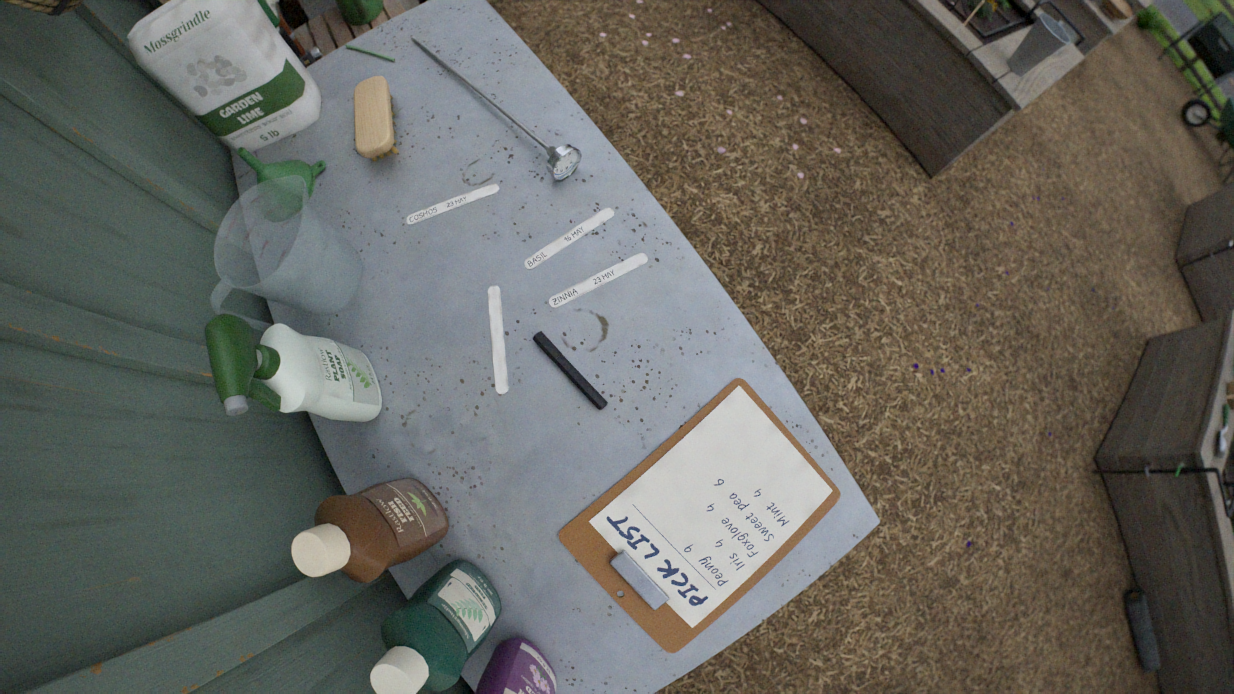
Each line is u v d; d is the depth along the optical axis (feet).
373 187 2.025
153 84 1.470
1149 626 3.501
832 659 3.975
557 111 2.167
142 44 1.110
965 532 4.357
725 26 6.049
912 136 5.409
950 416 4.711
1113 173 6.154
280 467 1.469
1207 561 2.669
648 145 5.387
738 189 5.289
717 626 1.613
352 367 1.585
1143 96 7.392
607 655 1.567
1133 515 4.002
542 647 1.563
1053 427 4.720
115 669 0.393
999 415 4.736
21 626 0.276
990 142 5.879
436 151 2.085
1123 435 4.324
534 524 1.692
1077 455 4.626
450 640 1.087
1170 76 8.402
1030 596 4.116
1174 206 6.261
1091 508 4.424
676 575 1.651
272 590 1.043
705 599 1.629
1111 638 3.837
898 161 5.580
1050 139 6.113
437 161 2.070
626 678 1.542
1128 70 7.654
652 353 1.883
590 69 5.678
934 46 4.224
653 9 6.072
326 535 0.959
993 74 3.713
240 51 1.442
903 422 4.674
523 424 1.789
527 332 1.881
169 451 0.945
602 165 2.094
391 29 2.316
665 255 1.992
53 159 0.735
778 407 1.849
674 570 1.656
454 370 1.828
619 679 1.540
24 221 0.593
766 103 5.672
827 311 4.958
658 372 1.865
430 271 1.929
